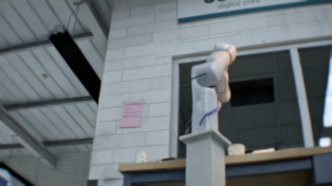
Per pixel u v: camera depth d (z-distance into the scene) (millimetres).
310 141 2395
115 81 3084
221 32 3037
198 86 1561
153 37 3216
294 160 1628
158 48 3137
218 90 2169
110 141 2800
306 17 2873
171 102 2875
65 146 8751
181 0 3336
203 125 1452
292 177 1808
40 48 5688
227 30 3030
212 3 3213
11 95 7082
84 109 7310
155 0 3455
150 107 2857
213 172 1339
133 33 3307
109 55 3252
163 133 2709
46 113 7596
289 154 1626
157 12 3363
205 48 2999
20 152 9197
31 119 7779
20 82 6710
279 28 2893
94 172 2701
